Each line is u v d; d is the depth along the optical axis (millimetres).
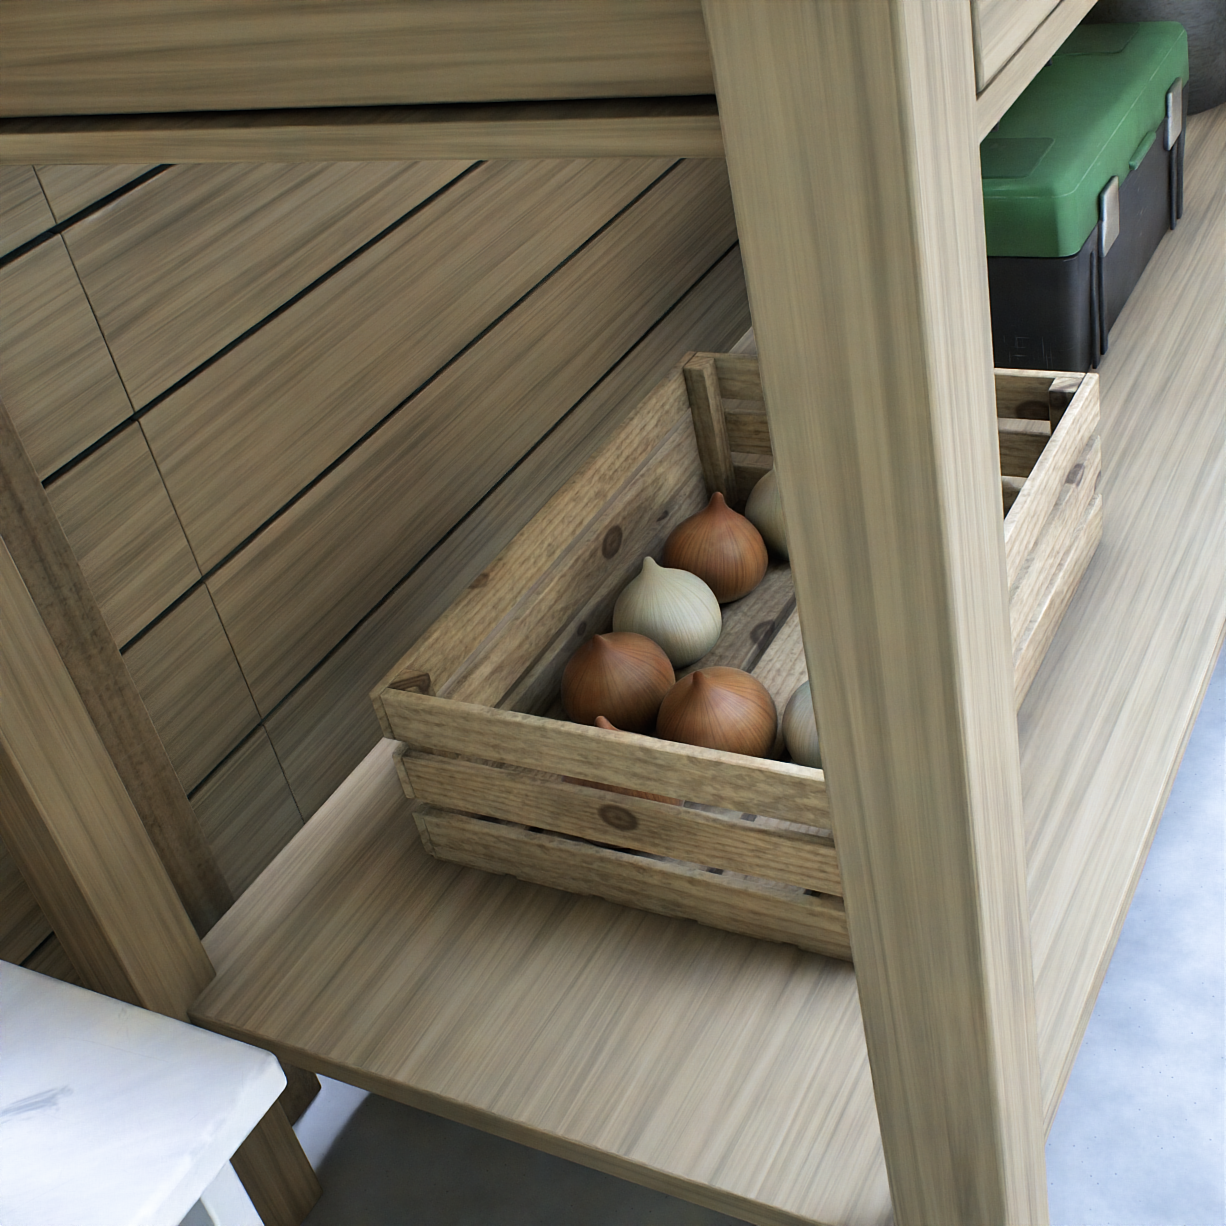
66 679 805
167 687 1005
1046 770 938
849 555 459
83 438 921
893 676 478
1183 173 1603
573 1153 795
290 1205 1023
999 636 497
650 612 1043
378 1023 877
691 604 1046
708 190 1546
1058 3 482
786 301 418
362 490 1148
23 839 832
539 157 495
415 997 888
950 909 528
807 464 446
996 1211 618
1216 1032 1022
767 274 416
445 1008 877
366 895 964
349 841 1008
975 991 547
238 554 1046
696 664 1076
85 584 879
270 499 1065
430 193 1170
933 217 395
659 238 1475
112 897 852
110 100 576
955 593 452
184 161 567
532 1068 831
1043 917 847
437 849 968
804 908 837
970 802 496
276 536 1075
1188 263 1438
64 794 814
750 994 843
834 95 378
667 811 845
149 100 567
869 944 558
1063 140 1256
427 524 1221
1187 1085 994
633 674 992
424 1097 836
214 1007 911
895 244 393
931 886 526
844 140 383
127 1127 582
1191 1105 982
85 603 881
